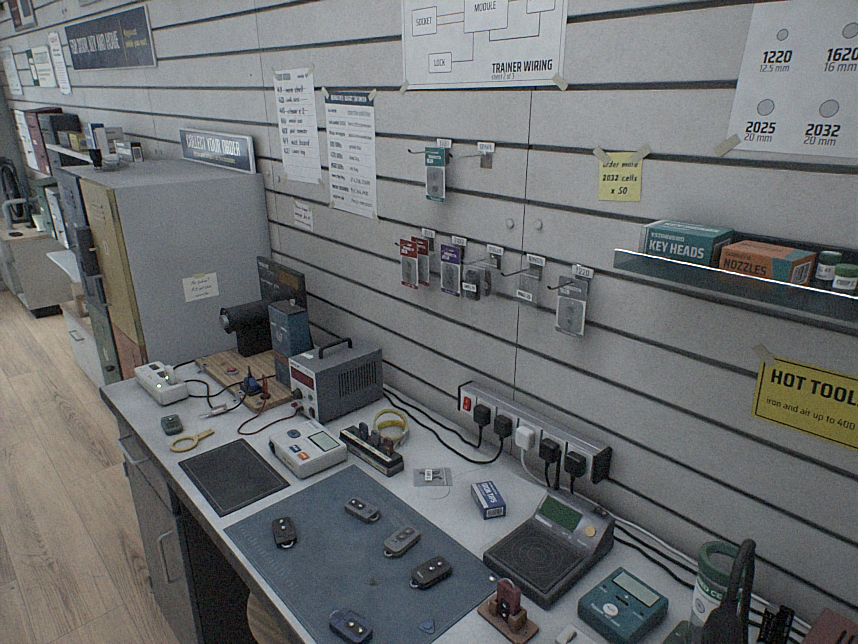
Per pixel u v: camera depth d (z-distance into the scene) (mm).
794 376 839
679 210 902
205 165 2093
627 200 961
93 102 3067
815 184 765
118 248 1667
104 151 2651
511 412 1230
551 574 964
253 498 1185
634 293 994
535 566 980
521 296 1140
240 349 1774
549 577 958
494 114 1124
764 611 857
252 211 1896
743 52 789
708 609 803
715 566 781
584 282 1028
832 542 861
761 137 796
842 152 736
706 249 792
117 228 1650
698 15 819
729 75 808
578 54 964
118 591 2074
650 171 921
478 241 1253
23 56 3963
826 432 828
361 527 1105
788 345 836
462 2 1115
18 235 4338
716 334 907
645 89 898
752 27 774
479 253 1245
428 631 893
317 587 975
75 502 2517
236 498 1185
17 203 4634
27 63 3931
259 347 1788
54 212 3851
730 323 888
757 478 917
